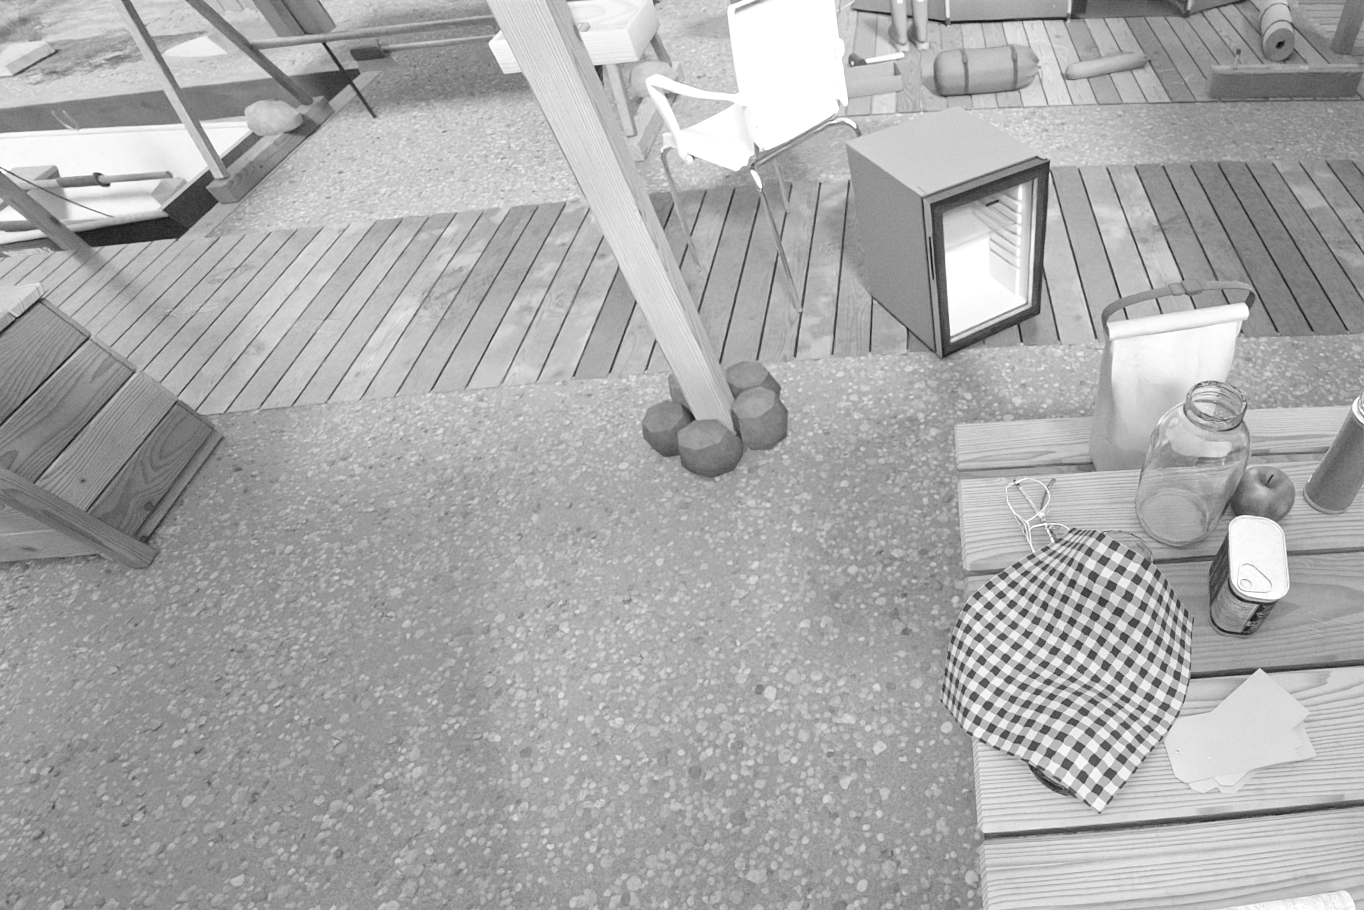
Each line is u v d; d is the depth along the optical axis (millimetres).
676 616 1576
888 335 2109
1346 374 1995
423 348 2153
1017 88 3078
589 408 1968
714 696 1466
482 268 2396
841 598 1595
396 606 1605
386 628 1572
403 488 1816
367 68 2969
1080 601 644
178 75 3677
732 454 1770
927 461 1821
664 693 1471
